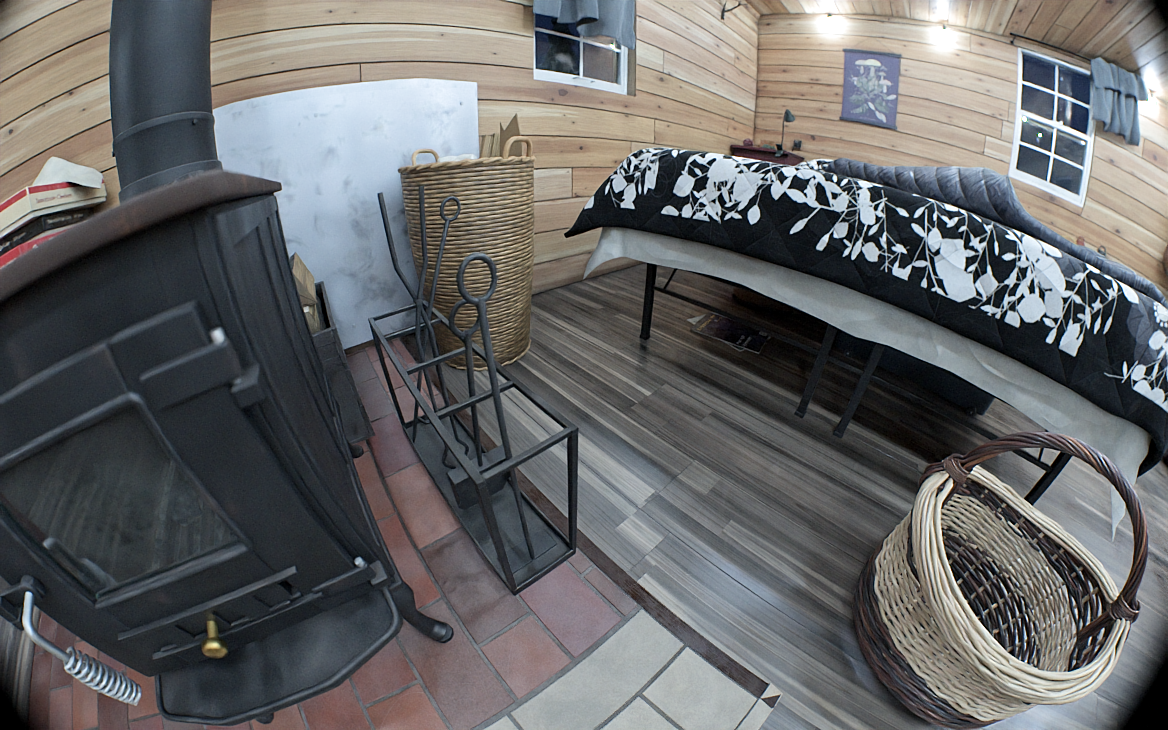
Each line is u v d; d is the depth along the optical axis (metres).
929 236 0.436
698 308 1.478
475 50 0.962
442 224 0.805
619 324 1.335
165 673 0.105
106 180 0.361
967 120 1.114
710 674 0.346
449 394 0.944
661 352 1.157
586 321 1.356
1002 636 0.184
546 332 1.277
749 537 0.561
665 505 0.644
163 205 0.089
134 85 0.136
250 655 0.173
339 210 0.892
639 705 0.318
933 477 0.312
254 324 0.167
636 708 0.314
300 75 0.659
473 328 0.386
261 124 0.628
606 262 1.824
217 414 0.138
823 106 1.870
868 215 0.523
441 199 0.773
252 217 0.220
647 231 0.958
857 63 1.522
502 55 1.030
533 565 0.519
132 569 0.152
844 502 0.593
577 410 0.905
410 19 0.776
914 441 0.711
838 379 0.997
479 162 0.744
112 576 0.117
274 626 0.191
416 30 0.807
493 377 0.362
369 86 0.786
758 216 0.705
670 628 0.420
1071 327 0.230
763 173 0.676
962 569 0.324
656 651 0.389
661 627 0.423
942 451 0.656
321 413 0.359
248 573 0.168
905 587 0.265
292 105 0.664
